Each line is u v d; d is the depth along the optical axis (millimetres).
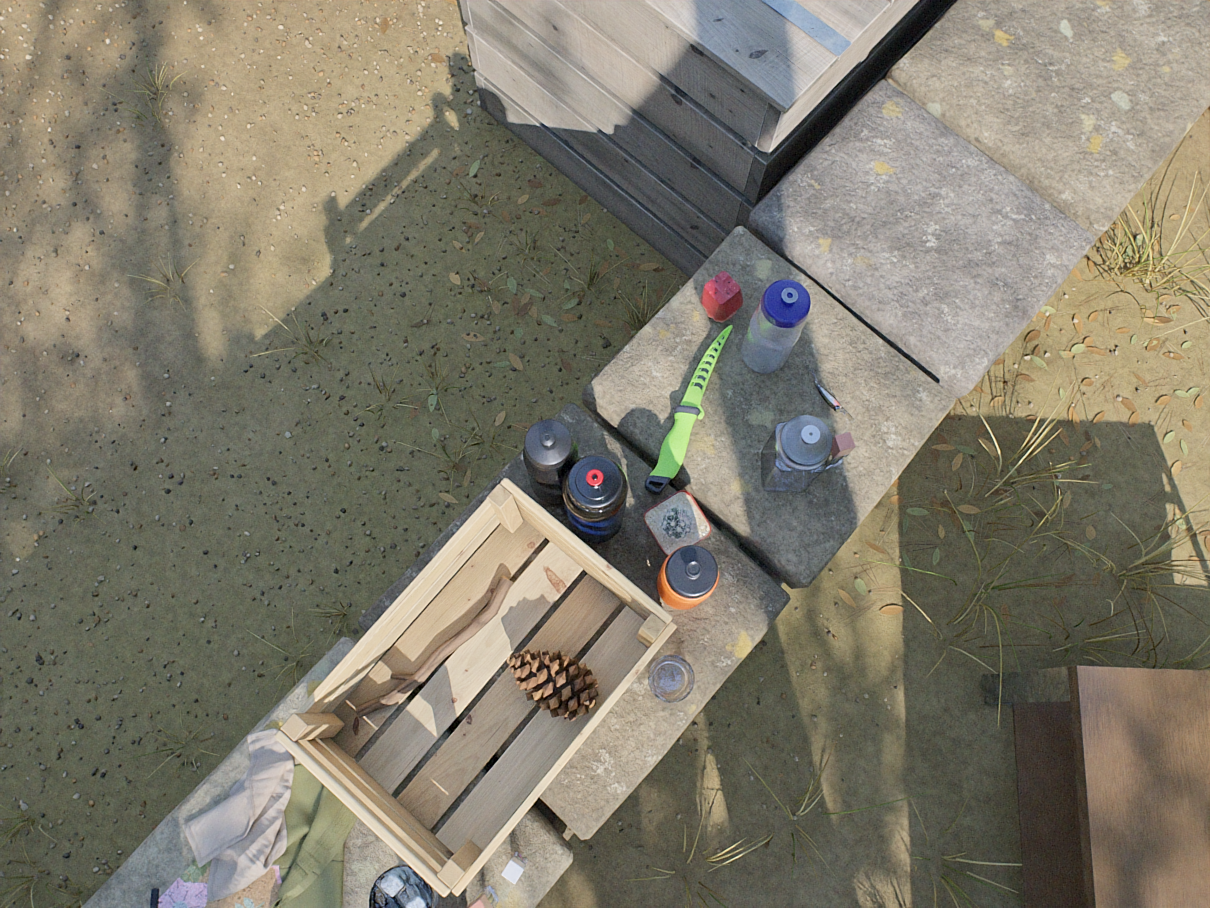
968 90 1631
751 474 1450
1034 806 1859
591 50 1832
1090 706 1638
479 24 2084
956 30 1663
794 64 1544
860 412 1478
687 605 1304
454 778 1321
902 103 1622
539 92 2129
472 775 1322
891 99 1624
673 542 1358
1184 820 1591
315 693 1225
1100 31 1666
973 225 1564
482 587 1390
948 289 1534
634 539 1422
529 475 1316
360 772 1289
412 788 1317
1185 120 1622
